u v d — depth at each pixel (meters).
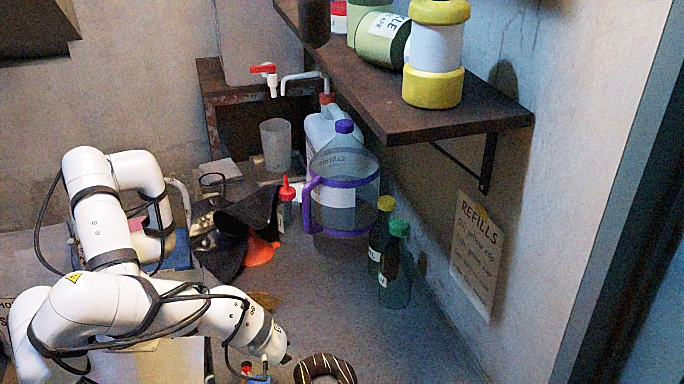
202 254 1.265
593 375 0.706
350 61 0.842
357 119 1.436
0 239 1.788
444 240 1.006
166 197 1.112
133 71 1.793
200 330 0.805
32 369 0.622
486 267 0.852
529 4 0.646
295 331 1.062
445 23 0.611
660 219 0.561
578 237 0.628
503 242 0.797
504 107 0.680
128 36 1.731
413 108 0.679
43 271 1.802
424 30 0.627
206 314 0.770
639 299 0.617
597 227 0.593
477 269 0.884
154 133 1.930
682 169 0.525
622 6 0.510
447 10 0.605
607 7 0.529
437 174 0.988
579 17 0.568
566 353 0.688
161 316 0.691
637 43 0.500
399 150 1.162
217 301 0.773
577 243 0.631
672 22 0.461
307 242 1.311
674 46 0.463
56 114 1.794
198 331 0.813
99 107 1.823
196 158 2.031
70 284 0.627
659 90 0.485
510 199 0.759
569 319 0.670
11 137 1.790
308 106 1.993
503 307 0.828
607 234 0.580
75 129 1.839
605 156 0.564
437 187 0.998
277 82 1.481
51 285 1.822
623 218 0.553
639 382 0.653
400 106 0.685
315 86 1.636
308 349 1.022
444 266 1.026
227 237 1.311
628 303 0.625
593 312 0.625
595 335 0.653
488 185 0.801
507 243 0.786
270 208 1.230
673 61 0.466
